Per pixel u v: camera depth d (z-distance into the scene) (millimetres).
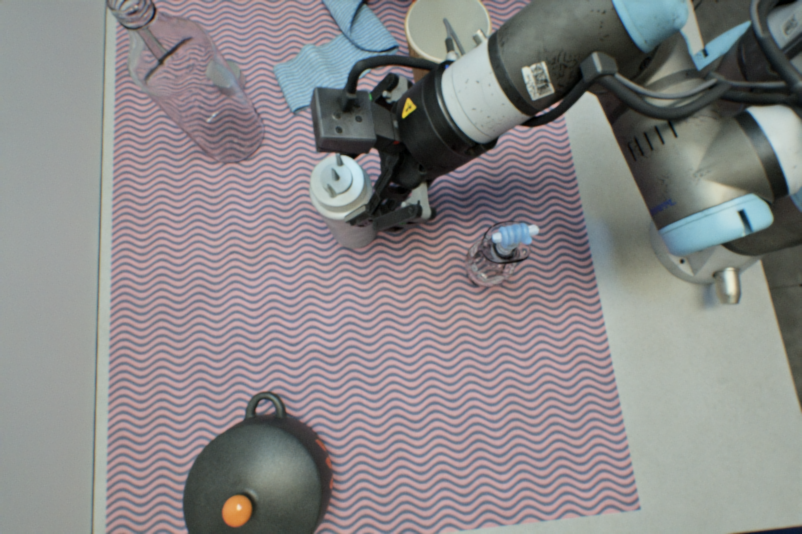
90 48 590
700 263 518
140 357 538
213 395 529
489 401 527
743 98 292
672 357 538
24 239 452
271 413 525
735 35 407
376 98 388
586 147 591
